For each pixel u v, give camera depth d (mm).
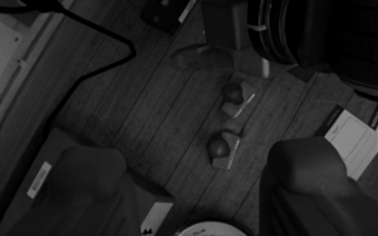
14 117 613
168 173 603
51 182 94
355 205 90
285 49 285
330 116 561
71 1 621
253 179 572
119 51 662
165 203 558
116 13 677
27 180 569
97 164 96
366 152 540
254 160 577
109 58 664
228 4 290
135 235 104
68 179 94
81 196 93
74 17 473
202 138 601
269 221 102
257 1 285
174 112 619
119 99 645
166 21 629
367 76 230
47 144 572
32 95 624
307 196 92
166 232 587
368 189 532
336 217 83
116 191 98
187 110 615
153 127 622
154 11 638
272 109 585
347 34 238
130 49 594
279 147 101
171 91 627
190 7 640
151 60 645
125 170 104
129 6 674
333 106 565
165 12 633
